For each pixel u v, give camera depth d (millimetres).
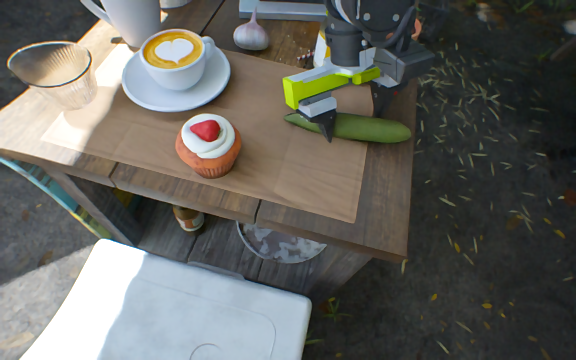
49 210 1269
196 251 796
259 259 801
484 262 1350
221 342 494
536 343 1203
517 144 1725
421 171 1560
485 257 1362
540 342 1207
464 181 1556
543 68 2113
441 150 1640
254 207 395
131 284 522
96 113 442
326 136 428
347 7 282
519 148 1711
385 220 404
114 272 528
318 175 427
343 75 374
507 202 1520
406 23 281
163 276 535
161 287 526
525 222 1473
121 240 759
